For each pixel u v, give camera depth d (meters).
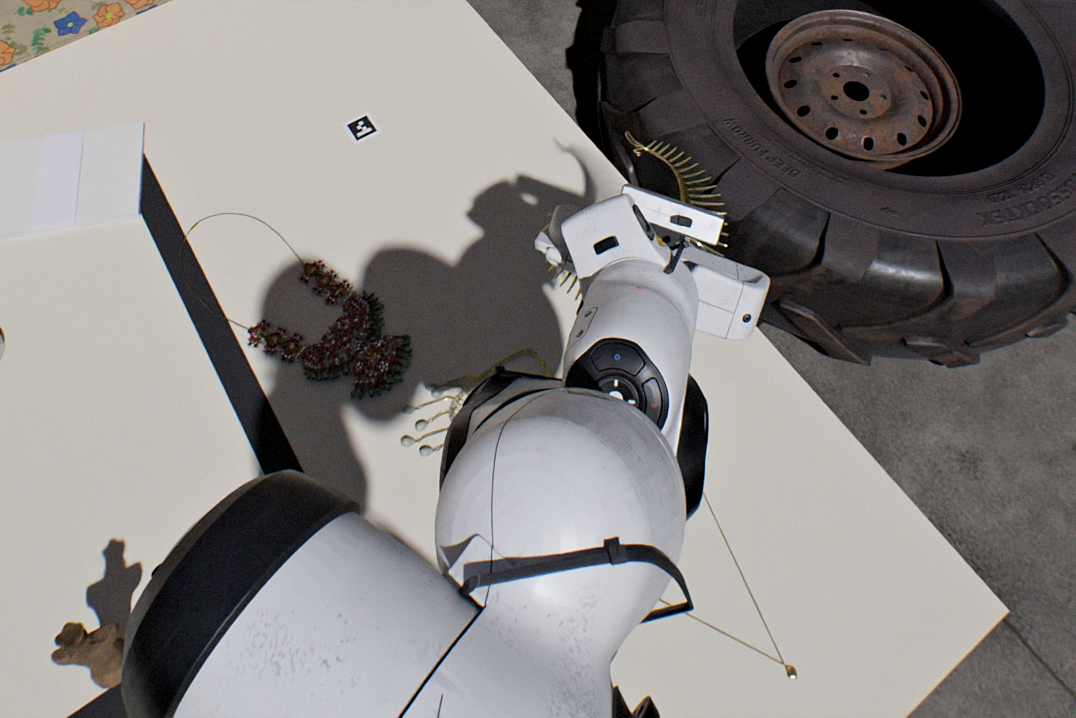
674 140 1.776
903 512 1.003
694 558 0.973
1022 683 1.484
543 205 1.247
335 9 1.475
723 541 0.983
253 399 1.076
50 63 1.399
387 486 1.016
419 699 0.314
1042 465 1.699
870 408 1.763
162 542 0.978
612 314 0.658
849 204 1.662
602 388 0.625
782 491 1.016
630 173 1.901
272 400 1.076
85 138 1.299
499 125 1.331
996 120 2.156
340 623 0.327
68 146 1.288
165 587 0.339
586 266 0.770
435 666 0.328
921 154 1.935
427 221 1.229
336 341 1.119
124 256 1.193
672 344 0.647
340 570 0.344
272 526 0.351
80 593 0.947
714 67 1.873
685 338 0.673
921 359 1.768
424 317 1.143
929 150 1.942
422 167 1.284
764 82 2.257
